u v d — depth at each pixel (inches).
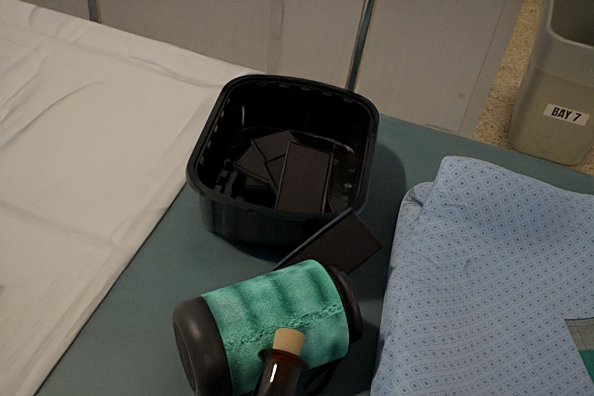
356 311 18.16
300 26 65.93
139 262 21.75
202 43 72.03
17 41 29.80
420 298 18.74
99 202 23.35
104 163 24.76
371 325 20.80
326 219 20.35
